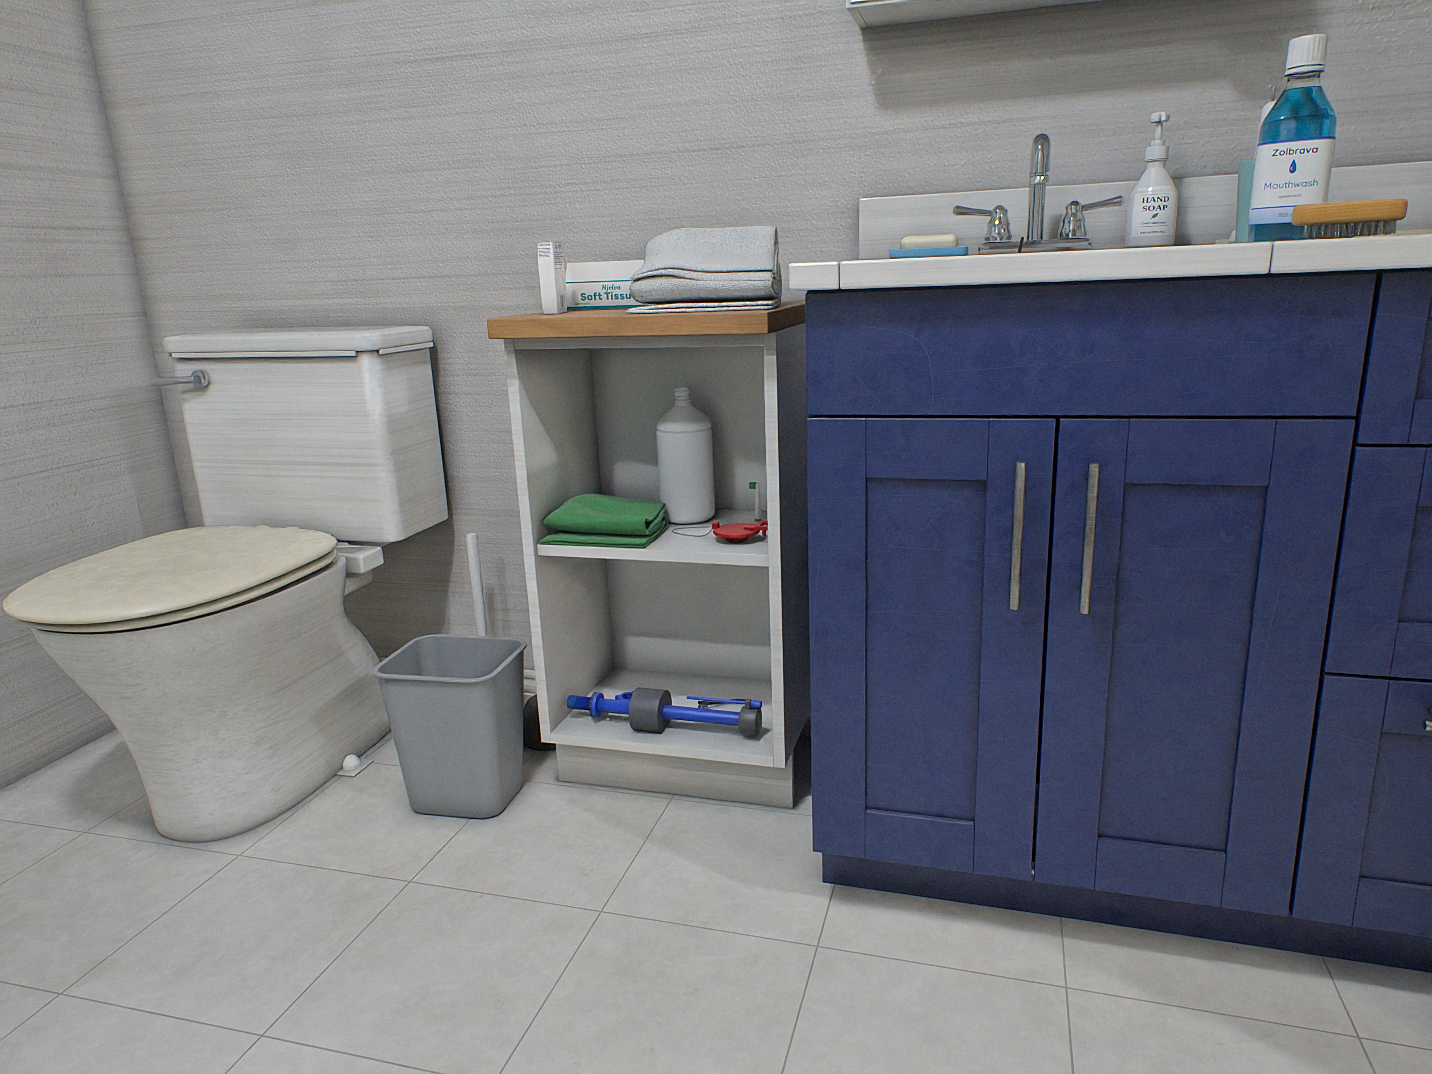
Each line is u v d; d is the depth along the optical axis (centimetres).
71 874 150.3
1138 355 102.7
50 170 181.2
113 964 130.0
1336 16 133.2
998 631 114.9
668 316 133.3
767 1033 113.4
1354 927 120.6
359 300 187.0
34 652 181.8
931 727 121.4
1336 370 98.0
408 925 134.9
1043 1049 109.8
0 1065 114.2
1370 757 107.1
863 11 139.7
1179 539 107.2
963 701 119.3
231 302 195.2
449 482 192.3
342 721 177.0
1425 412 96.9
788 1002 118.0
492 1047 113.1
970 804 122.7
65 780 179.2
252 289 193.0
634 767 166.2
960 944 126.8
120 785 176.5
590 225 170.1
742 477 171.1
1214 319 99.8
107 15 185.7
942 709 120.4
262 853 153.4
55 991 125.6
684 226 165.6
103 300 192.4
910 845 125.8
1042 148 127.6
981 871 123.9
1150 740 114.1
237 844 156.2
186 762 151.7
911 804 125.1
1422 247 91.3
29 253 177.9
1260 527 104.6
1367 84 134.3
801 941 128.4
